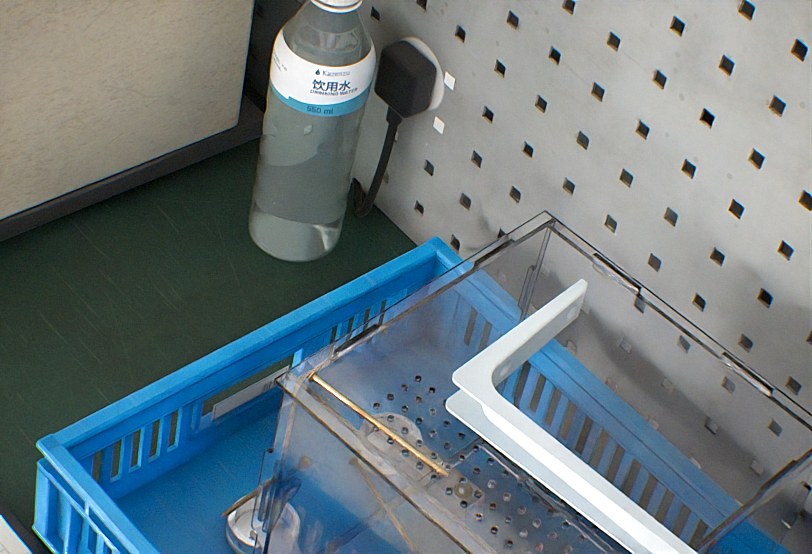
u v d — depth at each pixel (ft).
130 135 4.138
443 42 3.998
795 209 3.395
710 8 3.371
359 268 4.271
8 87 3.788
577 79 3.715
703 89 3.460
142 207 4.292
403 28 4.088
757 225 3.484
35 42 3.756
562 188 3.876
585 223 3.861
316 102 3.905
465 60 3.964
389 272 3.855
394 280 3.872
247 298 4.150
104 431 3.475
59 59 3.833
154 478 3.712
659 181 3.643
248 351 3.649
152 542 3.607
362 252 4.309
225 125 4.340
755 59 3.334
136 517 3.641
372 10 4.155
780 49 3.280
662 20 3.474
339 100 3.910
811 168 3.328
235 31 4.144
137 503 3.664
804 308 3.470
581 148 3.784
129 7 3.870
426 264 3.923
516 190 4.181
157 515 3.652
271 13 4.461
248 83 4.653
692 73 3.466
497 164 4.012
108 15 3.844
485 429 2.992
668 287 3.738
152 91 4.091
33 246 4.152
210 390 3.644
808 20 3.207
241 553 3.613
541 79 3.799
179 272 4.170
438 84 4.065
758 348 3.605
